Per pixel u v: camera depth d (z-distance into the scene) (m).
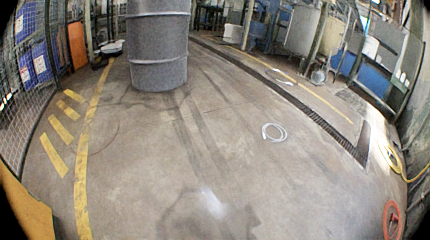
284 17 2.510
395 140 0.874
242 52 2.199
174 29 0.730
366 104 1.611
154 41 0.706
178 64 0.904
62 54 0.791
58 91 0.711
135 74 0.836
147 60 0.763
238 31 2.752
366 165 0.579
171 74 0.897
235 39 2.830
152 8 0.582
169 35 0.730
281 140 0.698
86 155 0.430
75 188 0.298
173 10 0.649
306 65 1.648
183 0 0.657
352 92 1.903
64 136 0.449
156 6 0.583
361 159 0.648
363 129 0.936
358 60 1.717
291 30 1.723
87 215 0.247
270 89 1.191
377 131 0.957
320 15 1.220
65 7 0.529
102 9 1.295
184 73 1.026
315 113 1.010
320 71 1.560
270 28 2.220
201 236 0.320
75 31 0.856
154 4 0.571
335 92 1.570
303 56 1.779
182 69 0.971
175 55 0.842
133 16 0.585
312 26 1.482
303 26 1.547
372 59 1.435
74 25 0.812
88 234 0.193
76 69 1.082
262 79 1.369
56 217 0.147
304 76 1.729
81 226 0.200
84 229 0.199
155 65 0.798
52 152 0.346
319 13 1.339
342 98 1.460
